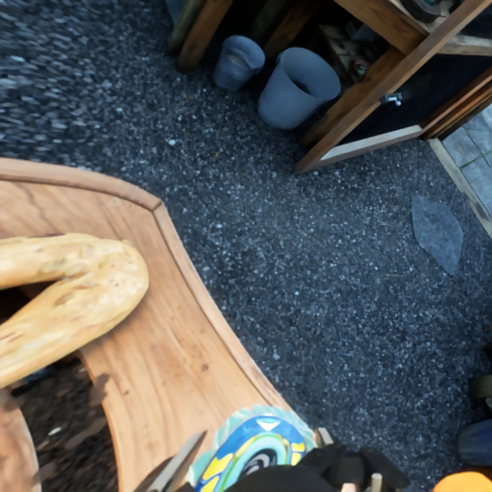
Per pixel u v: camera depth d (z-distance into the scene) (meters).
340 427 1.062
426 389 1.390
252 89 1.534
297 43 1.893
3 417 0.231
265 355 1.039
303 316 1.207
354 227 1.559
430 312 1.619
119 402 0.243
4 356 0.217
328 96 1.535
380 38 2.018
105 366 0.245
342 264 1.426
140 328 0.259
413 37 1.158
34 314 0.229
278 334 1.113
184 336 0.276
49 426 0.234
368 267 1.505
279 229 1.309
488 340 1.789
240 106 1.446
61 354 0.227
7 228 0.256
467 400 1.497
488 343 1.746
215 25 1.202
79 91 0.996
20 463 0.230
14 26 1.029
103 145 0.957
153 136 1.088
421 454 1.190
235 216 1.211
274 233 1.288
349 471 0.183
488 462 1.208
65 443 0.234
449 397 1.441
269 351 1.055
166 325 0.270
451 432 1.344
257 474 0.115
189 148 1.190
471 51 1.317
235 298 1.073
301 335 1.167
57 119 0.938
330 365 1.179
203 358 0.278
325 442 0.197
